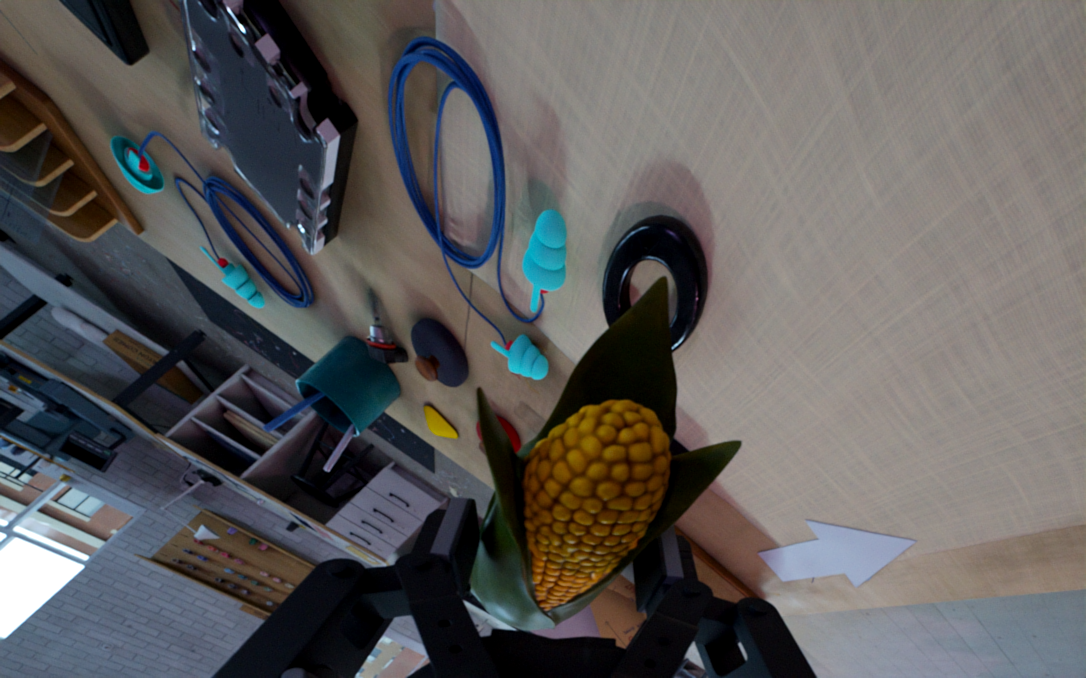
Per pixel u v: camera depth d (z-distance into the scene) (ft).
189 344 6.236
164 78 0.801
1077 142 0.422
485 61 0.569
